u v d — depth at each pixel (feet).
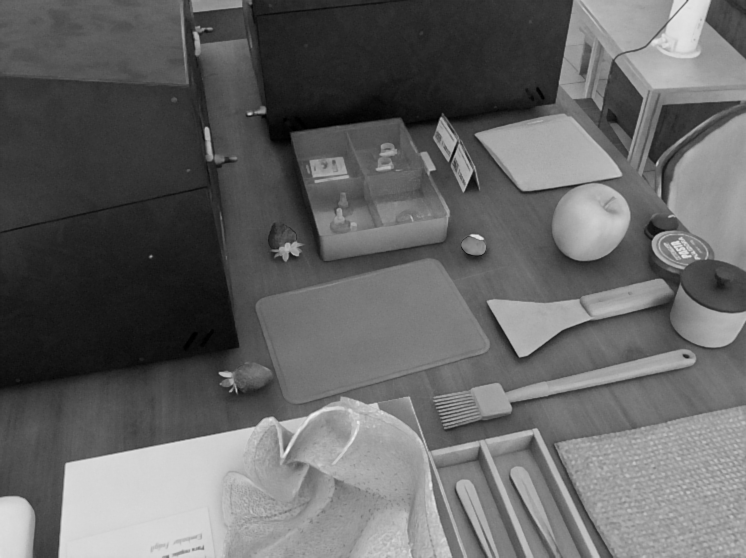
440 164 3.588
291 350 2.699
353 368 2.633
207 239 2.285
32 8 2.104
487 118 3.904
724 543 2.123
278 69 3.414
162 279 2.352
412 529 1.709
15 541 1.879
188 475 1.890
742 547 2.113
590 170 3.482
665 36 6.878
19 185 2.008
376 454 1.886
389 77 3.574
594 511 2.202
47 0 2.163
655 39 7.140
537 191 3.418
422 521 1.700
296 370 2.629
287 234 3.036
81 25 2.078
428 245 3.138
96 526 1.785
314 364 2.649
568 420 2.462
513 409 2.498
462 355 2.674
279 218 3.285
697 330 2.652
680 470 2.304
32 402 2.536
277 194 3.418
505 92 3.783
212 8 7.754
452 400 2.492
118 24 2.127
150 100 1.929
